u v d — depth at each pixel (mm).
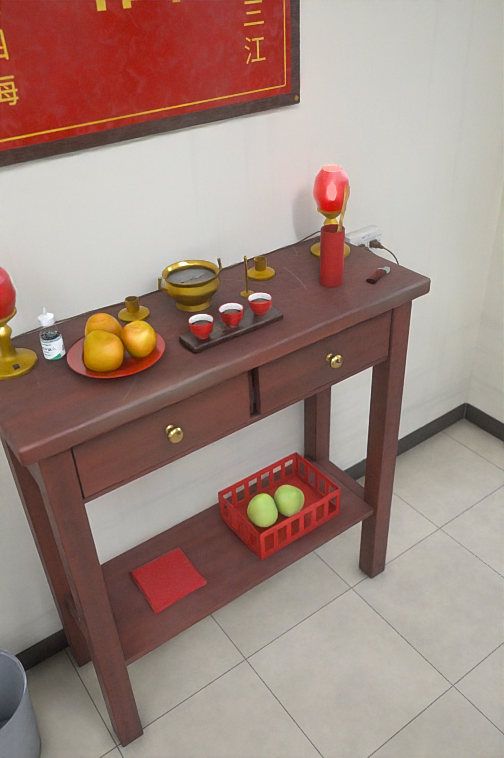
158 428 1282
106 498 1773
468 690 1774
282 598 2041
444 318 2337
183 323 1409
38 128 1234
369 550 2029
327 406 2014
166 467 1854
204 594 1704
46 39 1176
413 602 2009
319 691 1790
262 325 1377
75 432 1133
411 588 2051
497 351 2466
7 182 1266
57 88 1223
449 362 2485
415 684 1794
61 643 1910
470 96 1914
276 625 1963
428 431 2608
